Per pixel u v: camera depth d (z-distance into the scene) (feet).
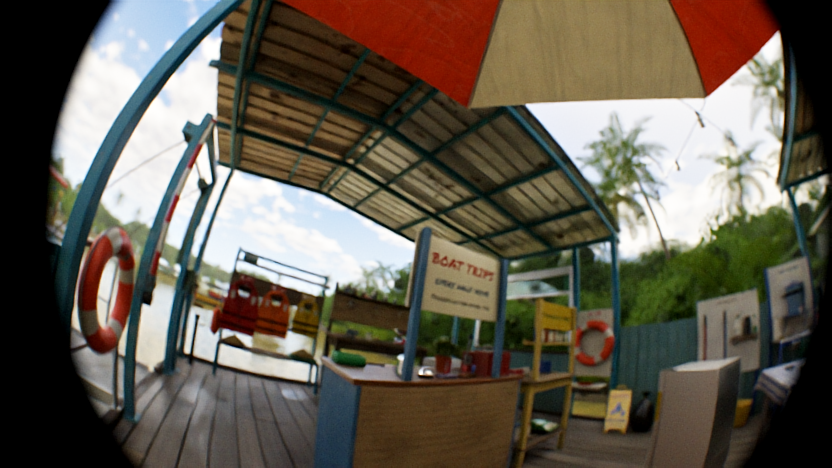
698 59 2.150
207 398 5.060
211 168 6.863
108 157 1.486
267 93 7.185
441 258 4.996
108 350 1.642
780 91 21.153
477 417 4.408
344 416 3.283
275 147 10.144
